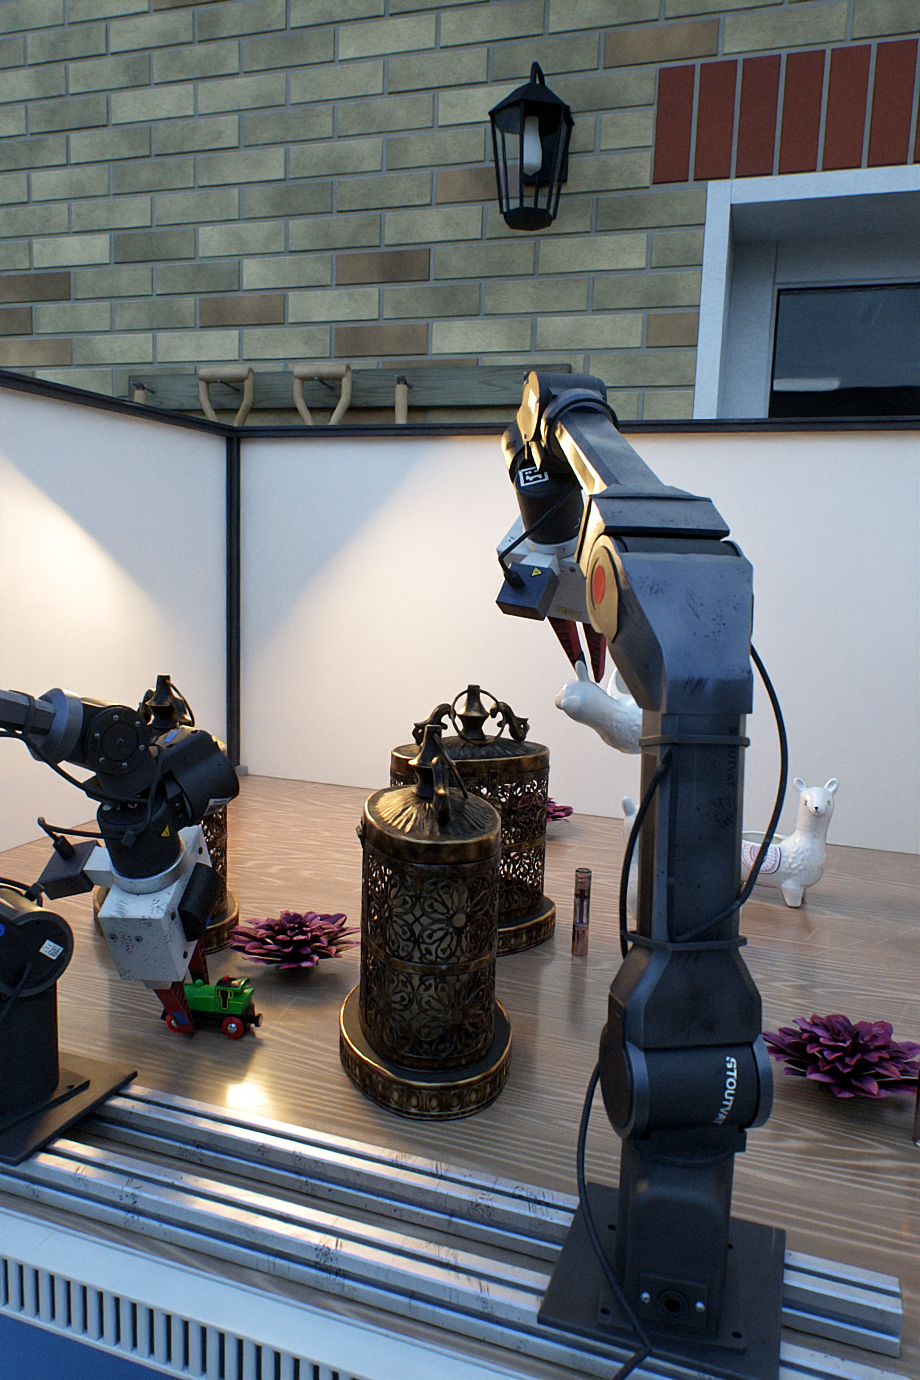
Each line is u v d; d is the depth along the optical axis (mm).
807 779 1611
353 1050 830
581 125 1924
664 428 1603
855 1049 858
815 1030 853
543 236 1974
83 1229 648
